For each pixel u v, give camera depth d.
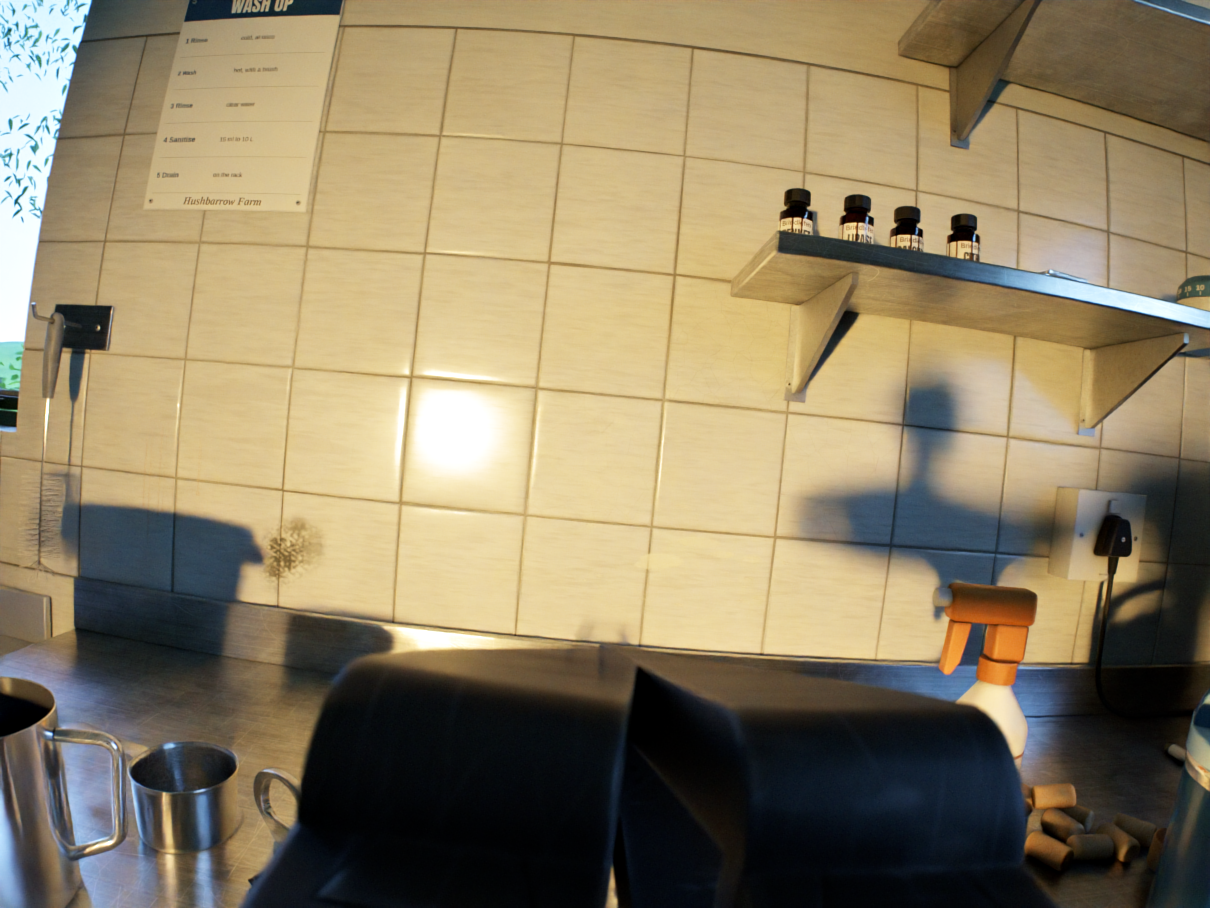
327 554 0.790
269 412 0.785
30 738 0.297
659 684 0.064
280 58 0.770
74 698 0.575
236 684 0.691
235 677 0.709
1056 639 0.813
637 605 0.800
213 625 0.763
